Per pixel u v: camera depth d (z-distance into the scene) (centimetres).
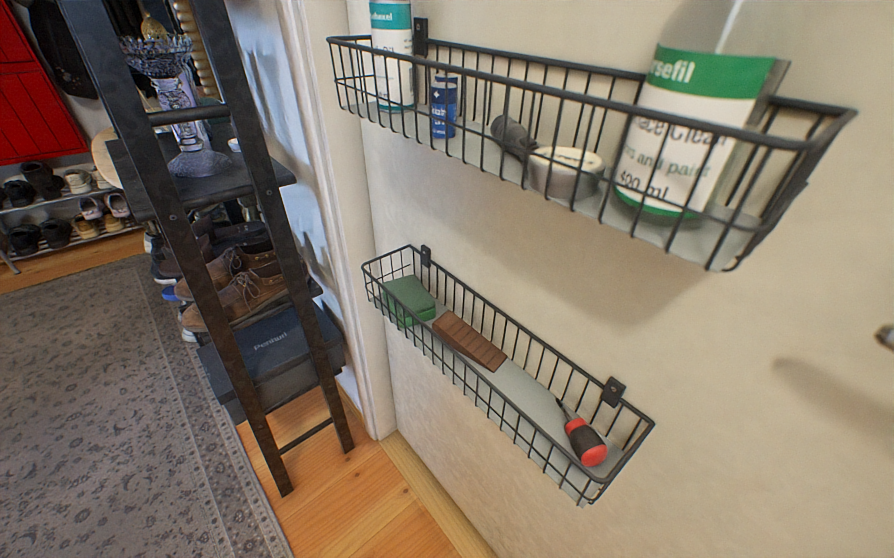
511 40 36.5
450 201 54.0
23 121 177.3
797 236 25.7
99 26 43.2
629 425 44.3
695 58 19.3
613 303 39.3
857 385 26.3
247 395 82.6
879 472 27.3
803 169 19.2
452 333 57.6
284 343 93.1
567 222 39.8
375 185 69.7
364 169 70.3
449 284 63.2
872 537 29.3
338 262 79.7
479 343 57.5
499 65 38.7
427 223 61.0
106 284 181.6
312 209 83.1
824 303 25.9
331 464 117.0
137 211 56.4
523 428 48.0
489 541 97.9
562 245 41.5
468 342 57.1
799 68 22.5
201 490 109.5
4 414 126.6
